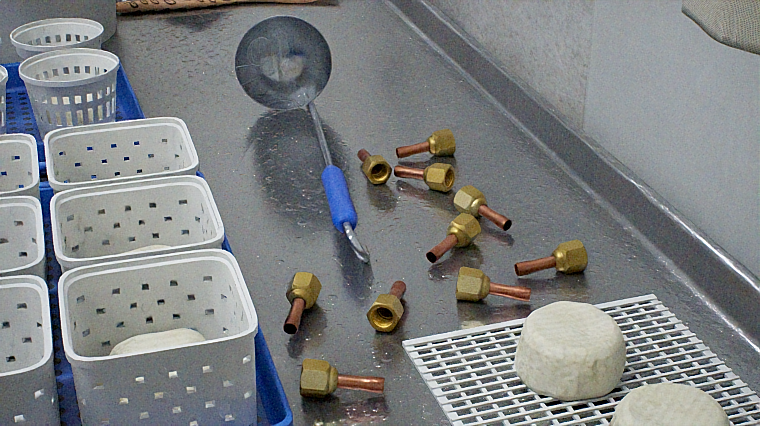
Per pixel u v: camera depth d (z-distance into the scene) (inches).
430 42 55.50
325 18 59.03
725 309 33.95
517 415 29.60
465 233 37.29
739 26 28.21
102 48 55.11
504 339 32.69
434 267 36.61
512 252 37.44
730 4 28.21
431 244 37.94
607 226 38.99
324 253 37.44
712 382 30.83
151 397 26.75
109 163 38.22
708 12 29.06
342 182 39.42
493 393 30.47
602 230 38.74
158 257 29.93
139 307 30.28
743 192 36.74
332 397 30.58
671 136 40.49
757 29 27.87
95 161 38.05
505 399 30.21
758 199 36.01
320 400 30.47
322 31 57.20
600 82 45.03
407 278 36.01
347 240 38.20
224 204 40.56
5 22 52.25
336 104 48.73
